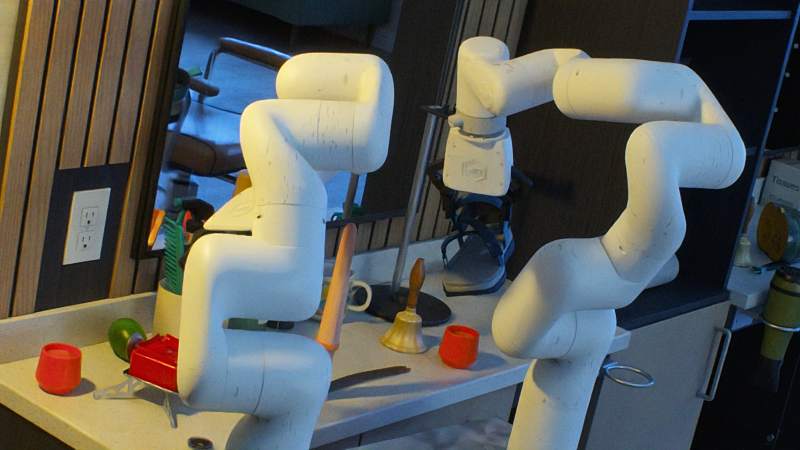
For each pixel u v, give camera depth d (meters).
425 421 2.803
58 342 2.603
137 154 2.613
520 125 3.364
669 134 2.119
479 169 2.567
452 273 2.587
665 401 3.581
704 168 2.147
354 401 2.663
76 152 2.510
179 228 2.605
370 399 2.684
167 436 2.405
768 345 3.689
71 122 2.482
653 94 2.197
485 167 2.562
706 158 2.144
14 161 2.419
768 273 3.847
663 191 2.106
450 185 2.598
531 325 2.224
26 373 2.512
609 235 2.208
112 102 2.532
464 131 2.548
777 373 3.709
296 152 1.961
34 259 2.518
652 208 2.120
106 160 2.574
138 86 2.564
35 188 2.470
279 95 2.116
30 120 2.417
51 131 2.456
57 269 2.571
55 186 2.509
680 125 2.144
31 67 2.383
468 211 2.727
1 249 2.458
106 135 2.546
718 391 4.609
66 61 2.432
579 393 2.316
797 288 3.628
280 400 1.905
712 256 3.673
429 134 3.036
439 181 2.624
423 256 3.315
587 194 3.286
